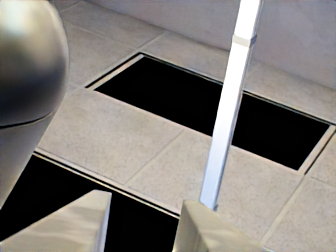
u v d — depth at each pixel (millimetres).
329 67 4264
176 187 3209
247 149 3594
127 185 3174
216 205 2156
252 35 1877
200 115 3806
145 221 2996
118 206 3052
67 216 59
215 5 4438
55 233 55
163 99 3890
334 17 4140
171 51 4379
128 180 3208
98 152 3347
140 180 3212
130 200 3100
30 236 54
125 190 3143
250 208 3163
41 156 3272
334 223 3165
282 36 4321
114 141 3446
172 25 4620
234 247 57
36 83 120
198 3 4483
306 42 4269
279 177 3404
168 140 3527
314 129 3869
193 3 4498
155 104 3831
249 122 3824
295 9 4224
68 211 60
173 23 4612
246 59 1904
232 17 4418
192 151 3477
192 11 4522
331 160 3605
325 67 4275
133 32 4527
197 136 3599
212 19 4482
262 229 3051
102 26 4530
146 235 2922
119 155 3353
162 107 3816
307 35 4251
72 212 60
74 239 55
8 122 113
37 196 3025
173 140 3543
